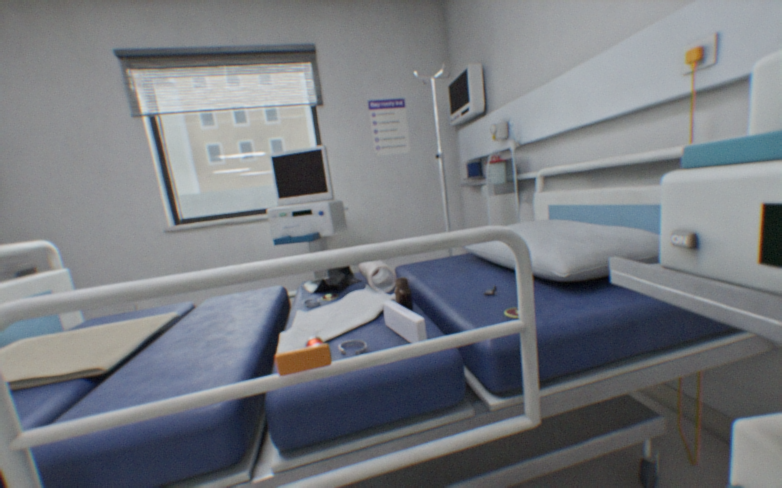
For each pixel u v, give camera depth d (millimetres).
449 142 2741
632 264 231
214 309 1091
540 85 1677
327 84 2467
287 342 707
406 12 2526
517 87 1860
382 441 589
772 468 232
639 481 982
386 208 2694
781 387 924
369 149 2600
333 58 2452
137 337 846
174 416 520
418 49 2584
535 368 573
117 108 2191
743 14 832
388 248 485
